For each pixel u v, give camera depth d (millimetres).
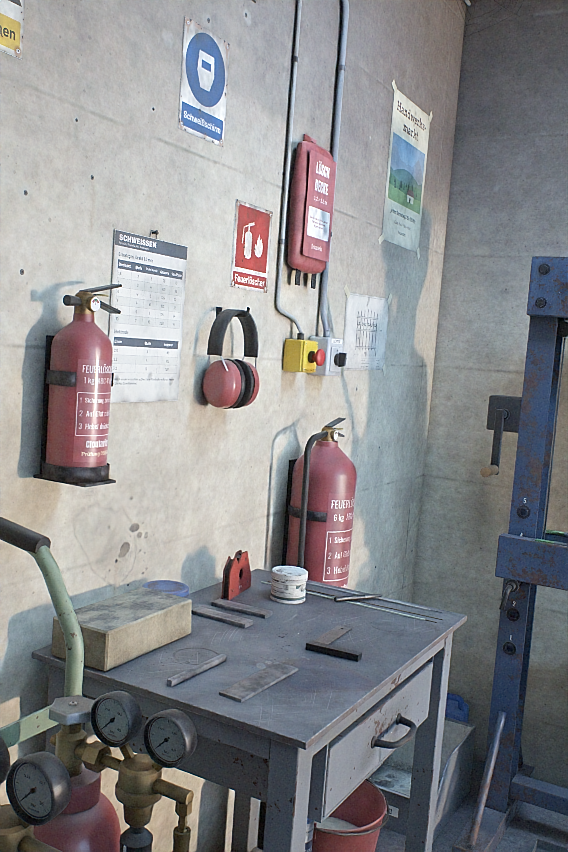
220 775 1326
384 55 2295
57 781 787
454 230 2855
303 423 2121
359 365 2373
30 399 1317
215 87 1642
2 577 1307
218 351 1660
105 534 1508
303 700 1239
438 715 1689
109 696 1018
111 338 1459
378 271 2419
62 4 1283
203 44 1594
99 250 1414
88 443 1295
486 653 2868
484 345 2823
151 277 1534
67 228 1345
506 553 2376
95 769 1035
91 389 1287
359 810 2184
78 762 1060
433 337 2880
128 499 1553
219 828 1980
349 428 2365
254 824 1947
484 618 2866
